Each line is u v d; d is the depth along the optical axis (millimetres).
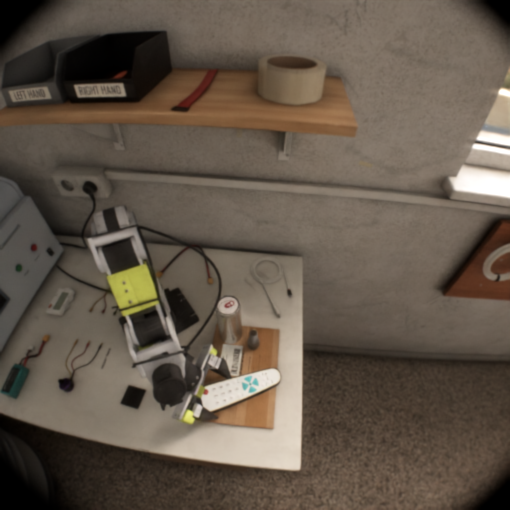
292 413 628
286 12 483
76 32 518
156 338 516
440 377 1411
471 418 1268
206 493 1070
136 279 489
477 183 681
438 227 821
